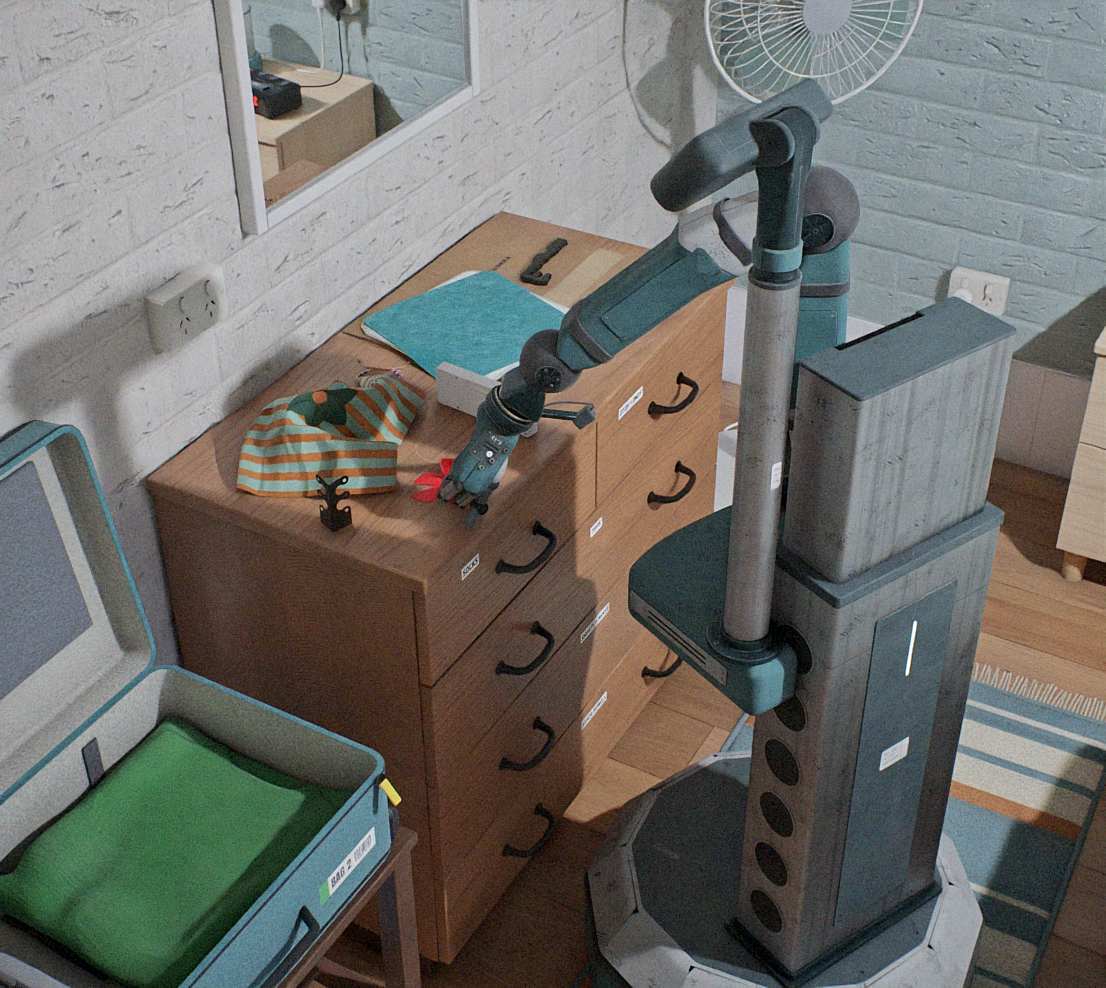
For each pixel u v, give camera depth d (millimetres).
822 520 1795
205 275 2118
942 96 3266
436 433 2244
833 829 2042
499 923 2586
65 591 2011
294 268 2343
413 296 2545
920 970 2209
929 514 1856
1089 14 3043
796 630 1882
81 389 2023
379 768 1951
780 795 2035
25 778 1939
